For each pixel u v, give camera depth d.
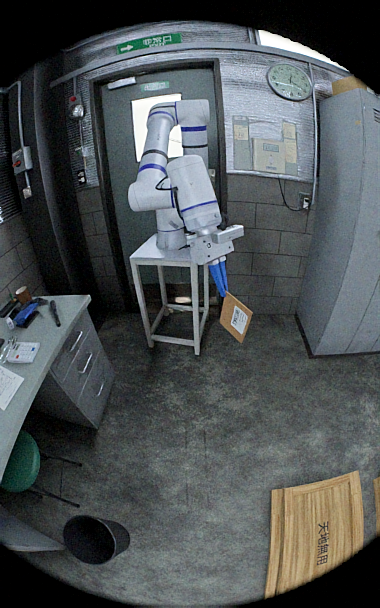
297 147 1.006
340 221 0.971
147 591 0.386
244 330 0.610
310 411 1.168
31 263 1.349
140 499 0.848
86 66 0.660
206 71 0.806
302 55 0.479
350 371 1.340
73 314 0.906
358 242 0.870
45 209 1.122
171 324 1.922
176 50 0.631
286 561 0.437
